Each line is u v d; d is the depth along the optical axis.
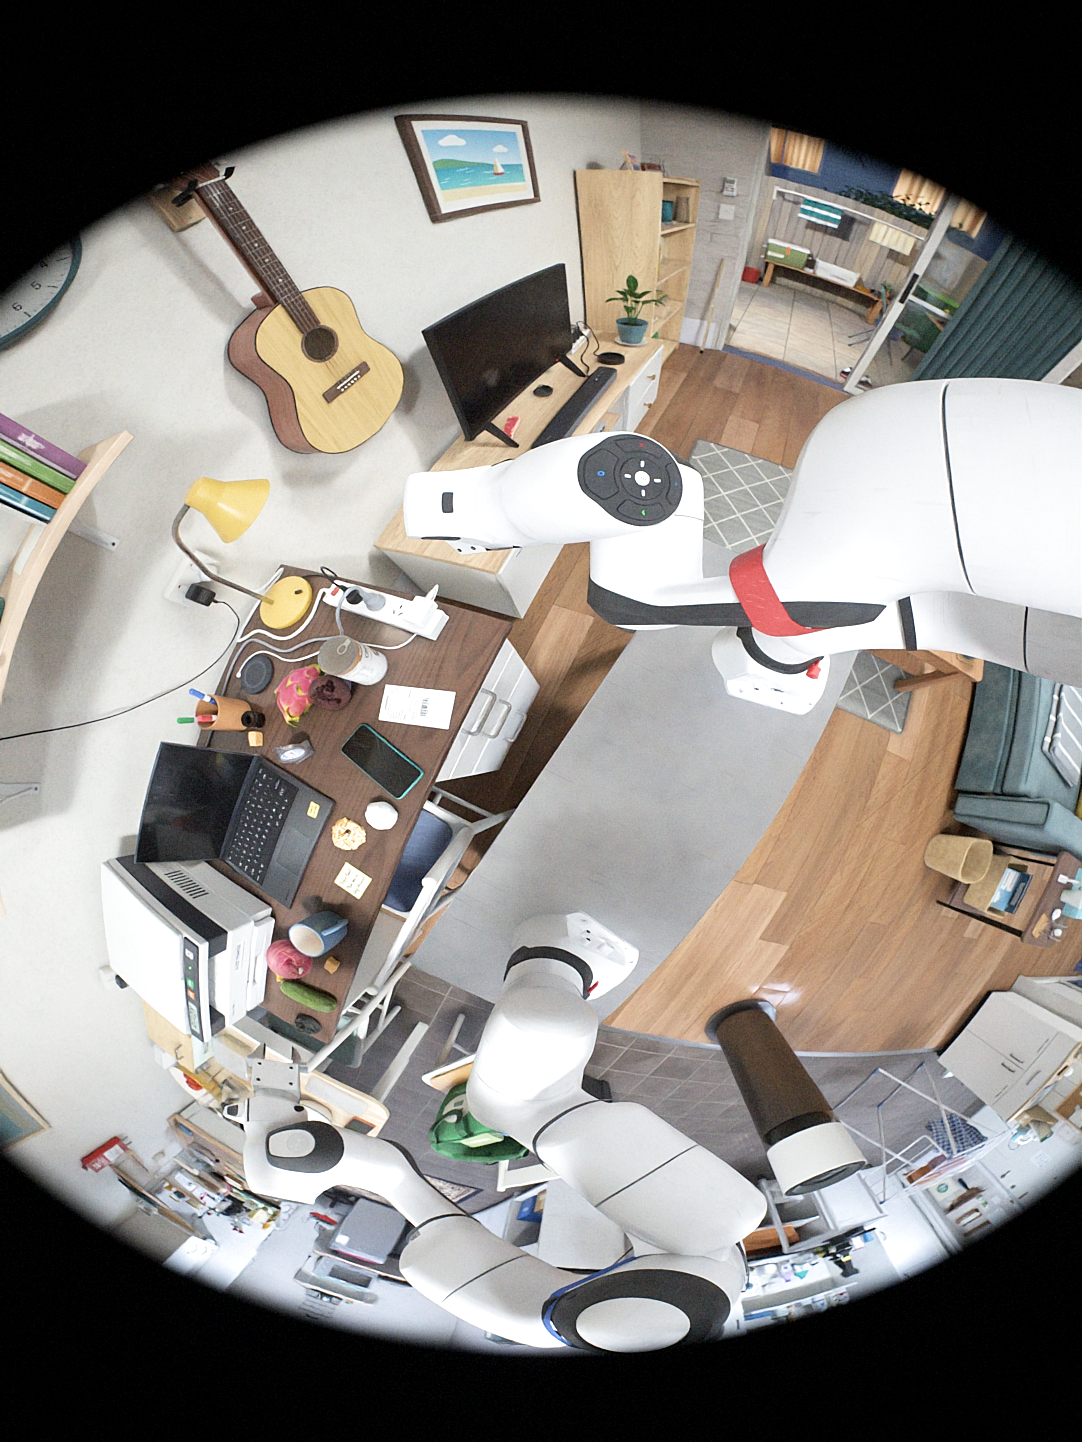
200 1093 0.570
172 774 0.522
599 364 1.008
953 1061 0.825
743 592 0.196
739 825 0.622
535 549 1.109
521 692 1.112
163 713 0.619
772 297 1.613
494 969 0.632
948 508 0.076
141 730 0.573
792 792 1.300
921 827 1.223
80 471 0.182
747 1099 0.716
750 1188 0.092
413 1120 1.251
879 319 1.340
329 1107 0.594
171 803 0.533
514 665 0.909
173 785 0.529
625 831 0.638
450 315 0.476
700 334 1.433
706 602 0.233
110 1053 0.371
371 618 0.695
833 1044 1.130
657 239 0.473
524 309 0.597
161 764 0.496
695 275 0.927
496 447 0.988
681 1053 1.213
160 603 0.515
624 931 0.621
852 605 0.152
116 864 0.482
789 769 0.623
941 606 0.201
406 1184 0.173
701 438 1.466
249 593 0.629
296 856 0.658
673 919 0.615
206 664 0.691
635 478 0.196
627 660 0.664
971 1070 0.661
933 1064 0.980
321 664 0.587
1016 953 1.024
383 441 0.797
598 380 0.933
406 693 0.679
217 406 0.364
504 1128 0.215
